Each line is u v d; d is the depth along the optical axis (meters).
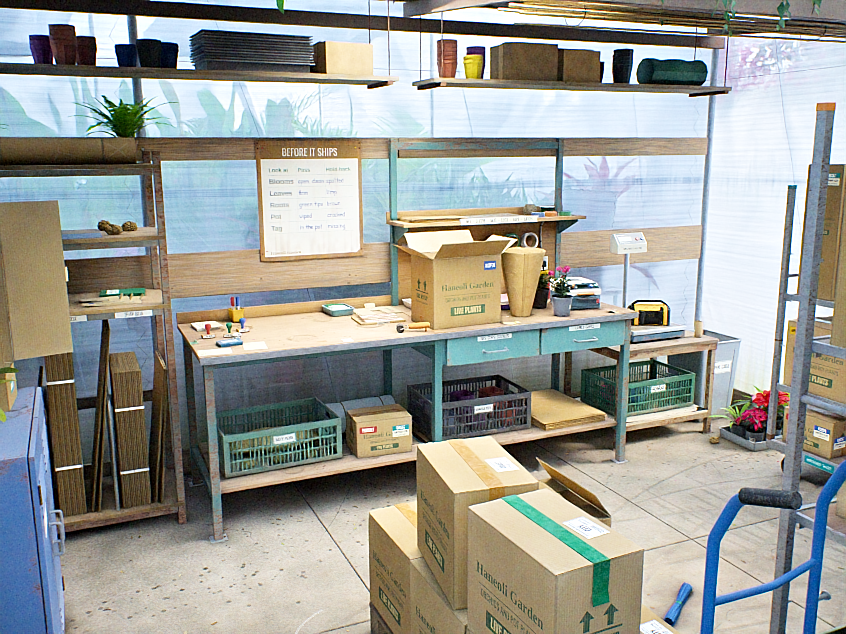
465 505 2.251
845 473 1.664
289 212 4.393
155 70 3.641
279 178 4.337
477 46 4.436
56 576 2.778
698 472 4.503
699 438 5.033
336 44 3.966
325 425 4.029
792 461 2.208
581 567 1.833
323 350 3.744
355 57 4.031
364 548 3.666
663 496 4.194
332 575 3.435
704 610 1.587
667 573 3.433
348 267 4.603
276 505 4.119
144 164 3.556
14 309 2.785
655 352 4.823
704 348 4.976
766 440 4.456
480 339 4.093
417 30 4.483
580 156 5.100
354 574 3.441
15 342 2.804
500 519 2.076
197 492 4.285
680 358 5.387
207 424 3.624
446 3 3.941
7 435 2.426
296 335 3.944
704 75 4.977
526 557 1.905
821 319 4.276
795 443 2.195
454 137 4.722
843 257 2.063
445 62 4.379
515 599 1.978
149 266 4.160
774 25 3.575
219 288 4.327
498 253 4.119
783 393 4.916
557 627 1.830
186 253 4.223
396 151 4.512
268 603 3.226
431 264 3.983
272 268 4.424
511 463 2.436
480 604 2.141
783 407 4.841
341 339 3.841
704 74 4.973
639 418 4.930
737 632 3.013
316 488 4.324
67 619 3.129
